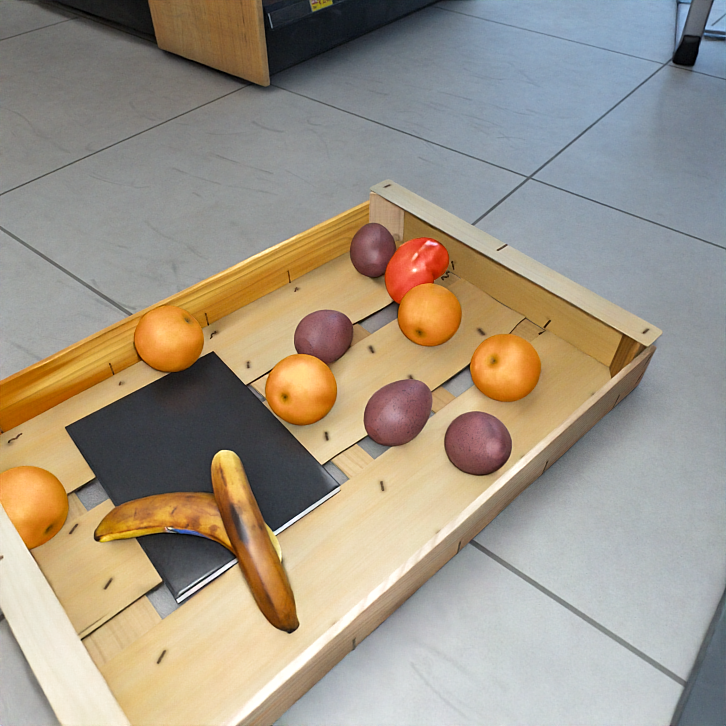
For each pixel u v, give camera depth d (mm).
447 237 795
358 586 524
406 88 1231
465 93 1216
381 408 595
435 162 1029
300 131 1102
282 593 476
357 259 779
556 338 732
